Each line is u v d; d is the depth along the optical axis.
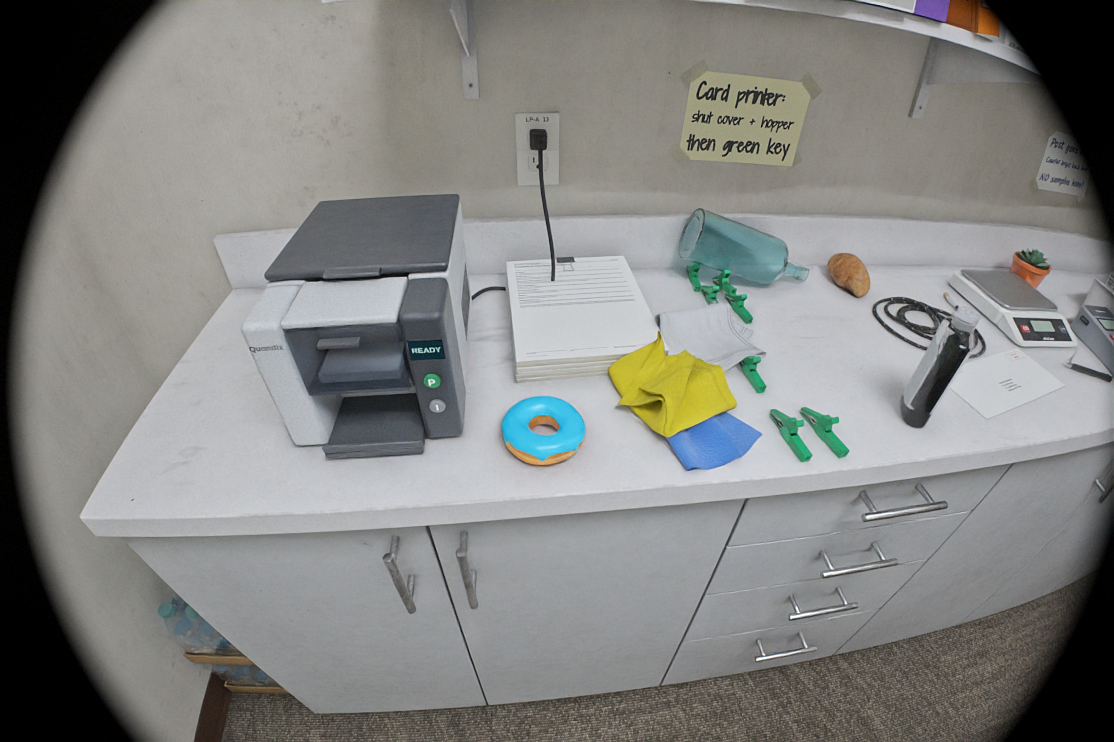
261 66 0.648
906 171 0.867
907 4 0.439
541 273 0.812
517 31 0.669
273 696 1.117
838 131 0.809
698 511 0.619
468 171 0.794
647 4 0.662
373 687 0.917
